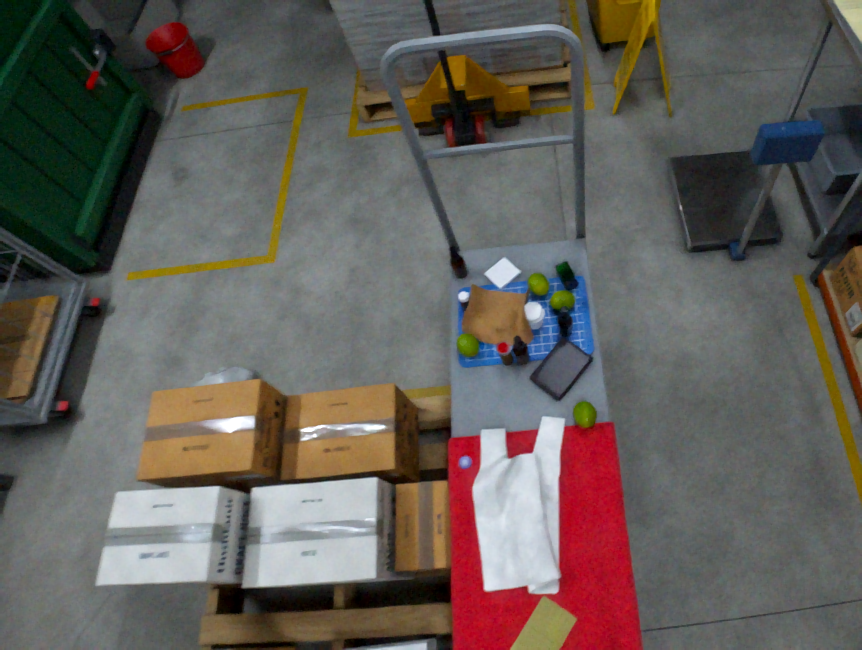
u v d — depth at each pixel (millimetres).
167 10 3556
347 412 1829
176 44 3143
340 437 1789
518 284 1561
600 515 1269
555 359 1437
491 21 2671
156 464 1617
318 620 1804
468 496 1303
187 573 1383
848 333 2214
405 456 1866
